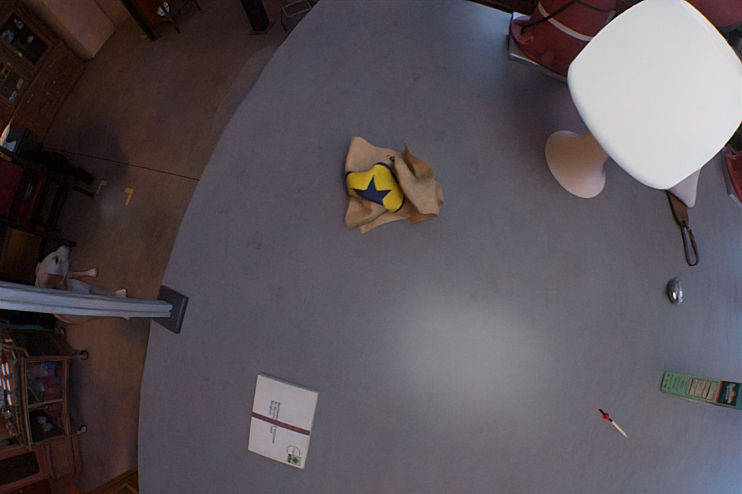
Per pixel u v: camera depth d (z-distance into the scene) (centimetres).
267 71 44.2
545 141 42.0
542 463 32.2
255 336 35.5
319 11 48.1
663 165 20.6
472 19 48.1
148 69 153.0
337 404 34.0
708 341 35.3
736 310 36.5
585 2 28.0
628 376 34.6
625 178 41.3
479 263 37.9
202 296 36.3
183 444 31.5
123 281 120.4
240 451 32.0
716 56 9.5
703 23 11.3
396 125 41.7
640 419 32.9
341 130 41.5
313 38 46.0
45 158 85.0
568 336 36.0
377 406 34.1
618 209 40.0
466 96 43.3
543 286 37.4
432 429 33.5
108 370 109.5
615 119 21.7
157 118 141.5
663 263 38.4
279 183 39.7
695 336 35.6
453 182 40.0
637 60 16.2
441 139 41.4
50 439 63.9
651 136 19.2
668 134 17.6
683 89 13.7
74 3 94.2
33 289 12.3
